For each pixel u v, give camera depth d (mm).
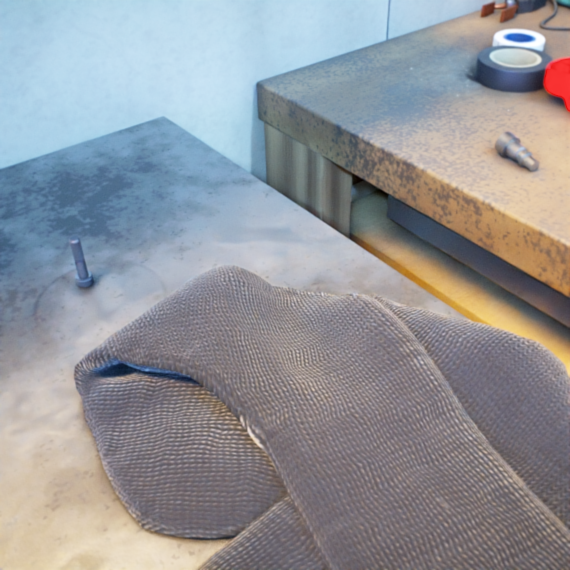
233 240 436
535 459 290
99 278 408
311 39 654
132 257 424
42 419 325
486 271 583
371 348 320
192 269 414
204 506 276
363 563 249
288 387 305
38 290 401
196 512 275
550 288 535
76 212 465
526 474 286
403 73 640
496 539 255
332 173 624
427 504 267
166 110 593
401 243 667
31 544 275
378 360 314
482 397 307
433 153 520
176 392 313
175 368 305
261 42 620
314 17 643
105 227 450
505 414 303
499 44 666
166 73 575
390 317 329
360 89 614
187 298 339
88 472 301
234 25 594
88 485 296
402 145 530
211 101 617
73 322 378
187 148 533
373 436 286
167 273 411
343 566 249
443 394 301
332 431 288
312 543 263
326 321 346
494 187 480
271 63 638
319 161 611
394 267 649
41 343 366
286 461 277
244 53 614
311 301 365
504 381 310
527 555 249
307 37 650
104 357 314
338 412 295
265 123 657
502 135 504
